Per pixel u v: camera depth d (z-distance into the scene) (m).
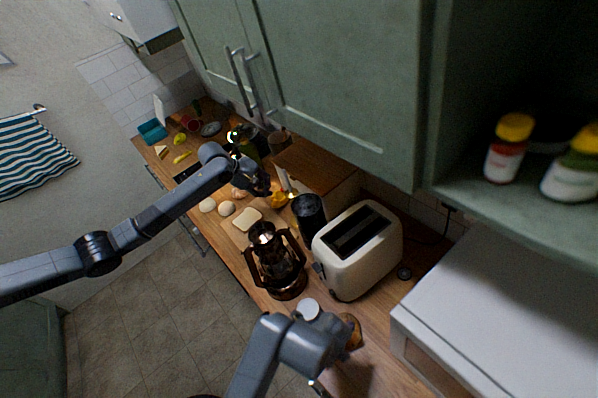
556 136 0.460
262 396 0.553
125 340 2.049
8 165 1.639
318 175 1.115
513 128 0.390
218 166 0.884
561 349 0.528
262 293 1.027
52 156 1.733
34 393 1.701
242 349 1.833
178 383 1.779
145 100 1.957
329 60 0.481
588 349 0.527
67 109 1.732
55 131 1.747
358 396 0.765
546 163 0.466
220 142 1.721
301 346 0.511
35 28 1.551
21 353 1.761
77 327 2.211
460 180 0.483
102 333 2.127
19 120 1.591
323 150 1.205
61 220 1.987
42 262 0.767
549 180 0.408
